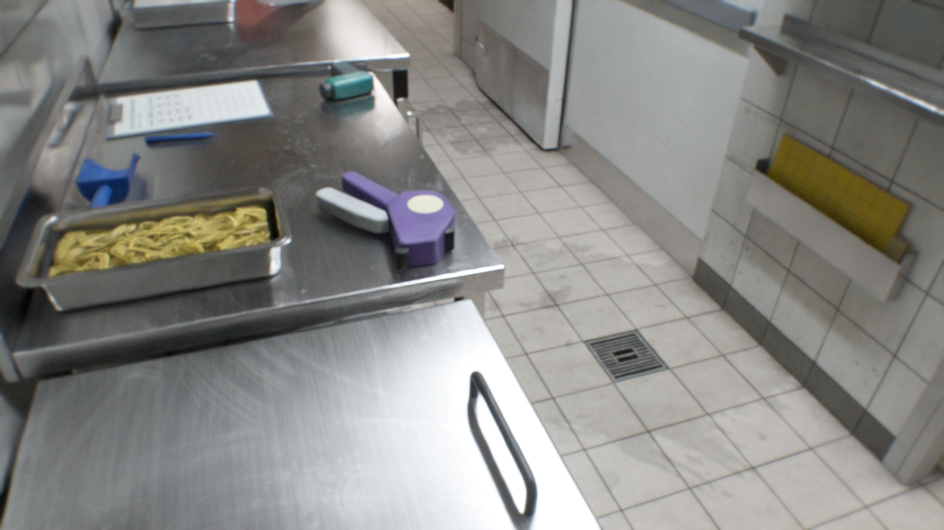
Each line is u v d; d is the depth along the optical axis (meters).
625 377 1.986
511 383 0.755
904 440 1.640
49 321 0.790
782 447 1.768
